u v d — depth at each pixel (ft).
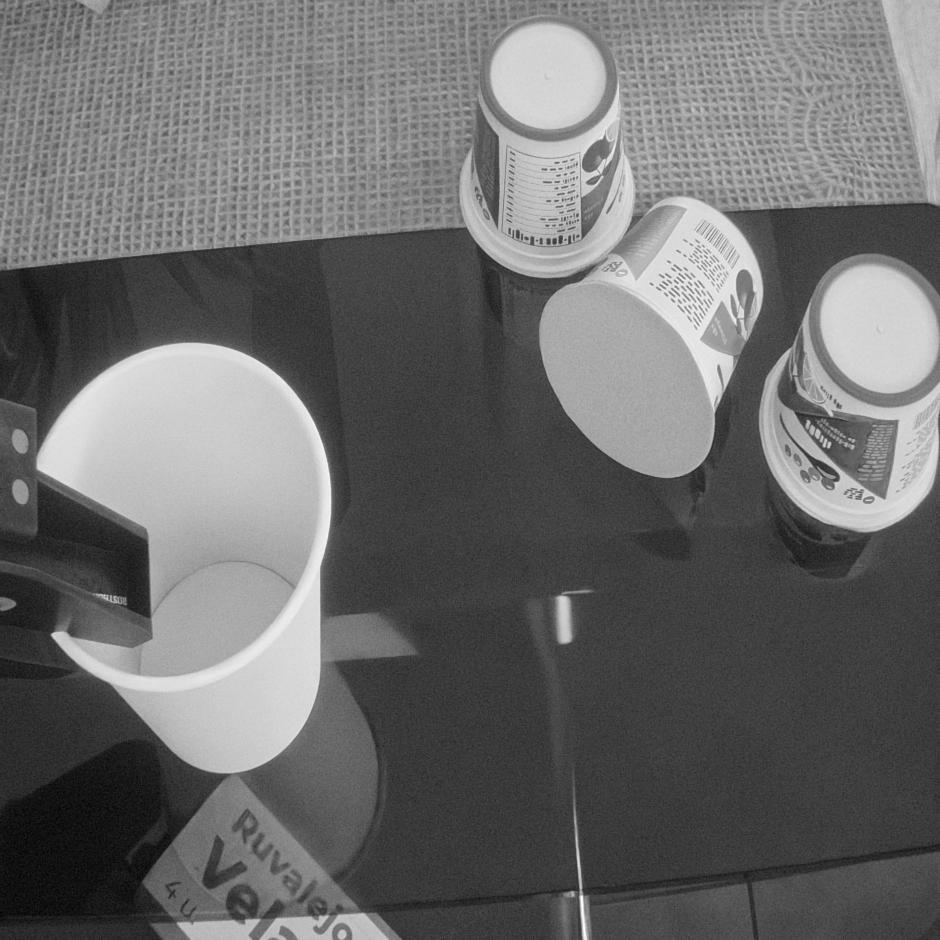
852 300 1.607
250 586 1.677
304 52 1.997
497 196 1.794
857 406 1.566
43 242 1.891
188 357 1.450
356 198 1.898
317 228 1.882
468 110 1.947
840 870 4.022
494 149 1.748
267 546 1.655
